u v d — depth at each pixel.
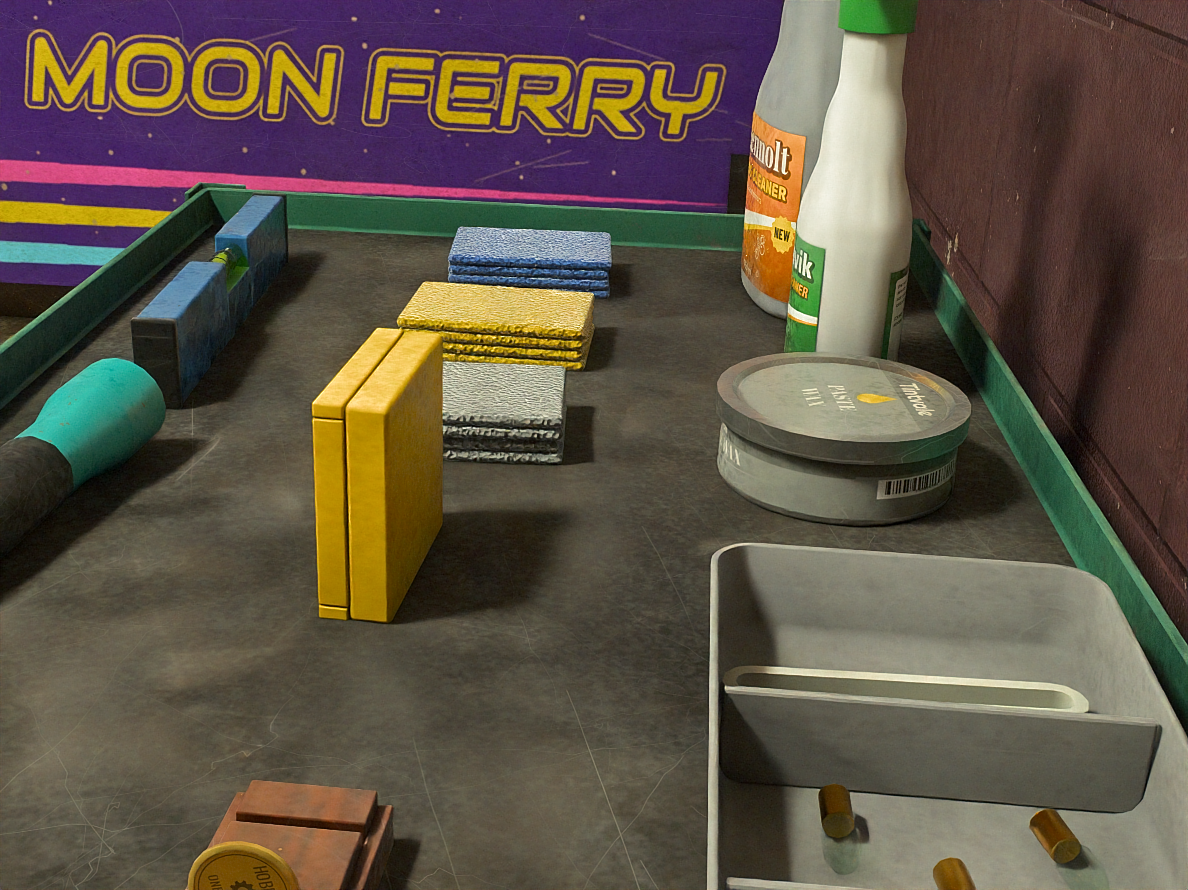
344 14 1.738
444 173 1.804
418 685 0.442
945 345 0.760
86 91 1.785
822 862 0.370
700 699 0.442
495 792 0.395
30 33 1.762
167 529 0.531
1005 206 0.975
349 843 0.349
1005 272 0.965
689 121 1.768
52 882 0.356
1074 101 0.831
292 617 0.477
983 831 0.385
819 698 0.388
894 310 0.658
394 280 0.826
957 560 0.458
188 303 0.646
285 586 0.495
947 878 0.353
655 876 0.367
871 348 0.658
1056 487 0.571
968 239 1.080
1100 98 0.784
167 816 0.381
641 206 1.810
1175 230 0.663
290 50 1.756
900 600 0.464
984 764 0.391
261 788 0.367
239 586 0.494
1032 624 0.463
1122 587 0.490
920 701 0.387
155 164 1.815
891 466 0.548
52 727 0.415
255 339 0.725
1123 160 0.740
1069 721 0.384
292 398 0.654
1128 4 0.747
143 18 1.749
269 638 0.464
